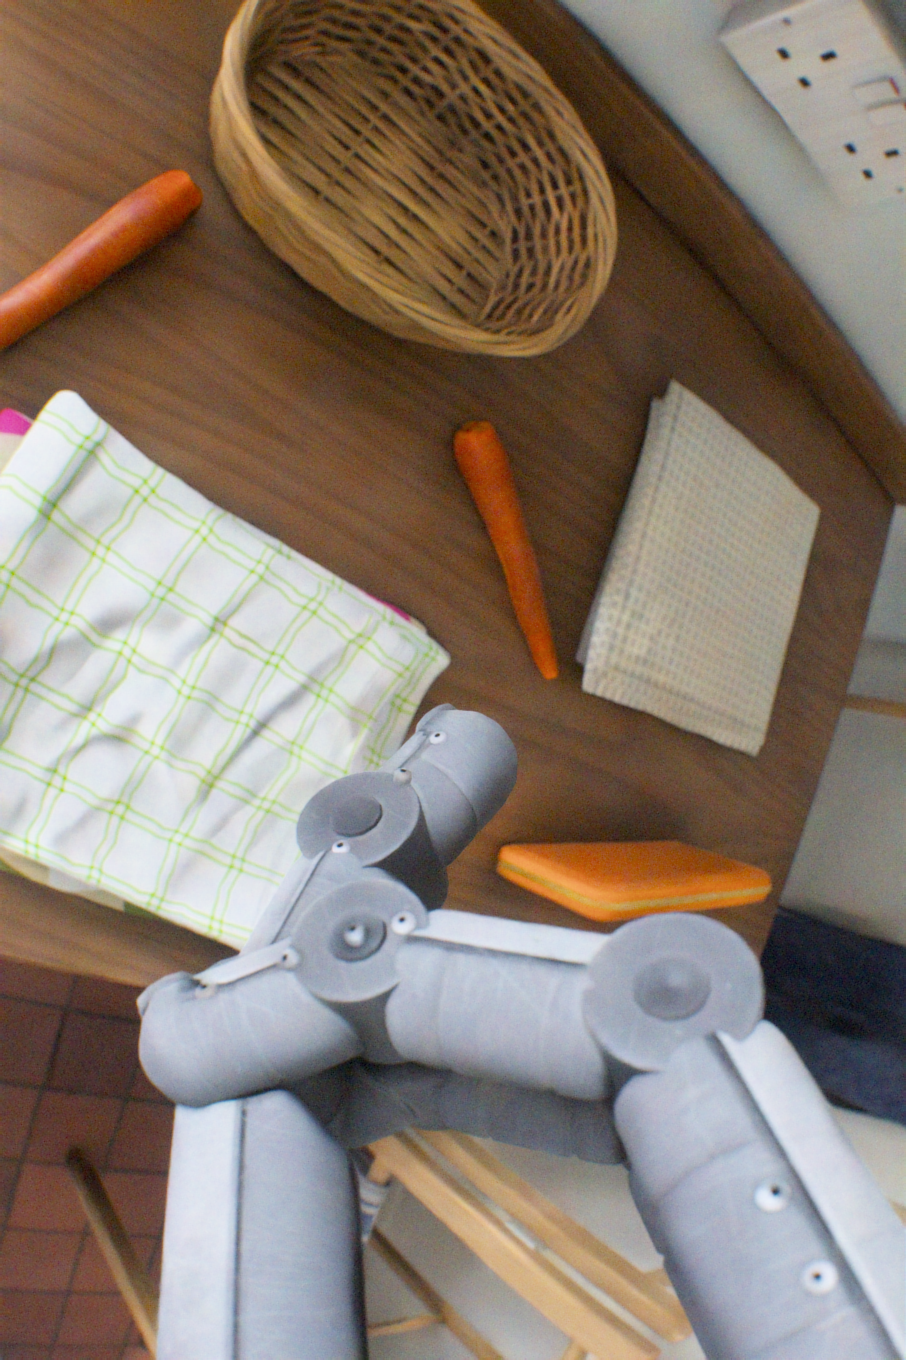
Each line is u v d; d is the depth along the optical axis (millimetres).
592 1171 1347
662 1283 571
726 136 487
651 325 582
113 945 404
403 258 446
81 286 334
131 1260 1089
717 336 629
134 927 410
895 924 1144
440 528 495
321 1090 93
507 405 512
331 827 116
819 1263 52
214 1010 85
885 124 388
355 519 460
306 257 379
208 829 412
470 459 477
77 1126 1288
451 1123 99
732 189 535
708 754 686
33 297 320
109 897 389
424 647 476
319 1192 79
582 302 438
